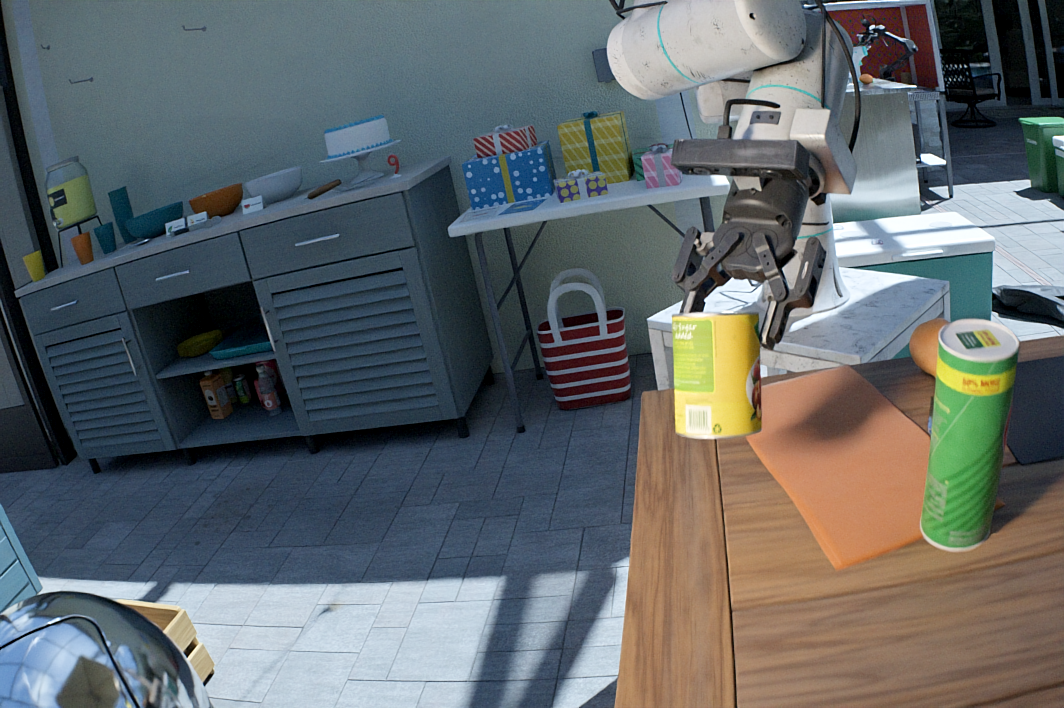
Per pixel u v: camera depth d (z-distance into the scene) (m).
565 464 2.413
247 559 2.234
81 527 2.633
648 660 0.552
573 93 2.744
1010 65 9.490
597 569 1.893
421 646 1.736
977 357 0.490
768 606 0.582
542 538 2.064
